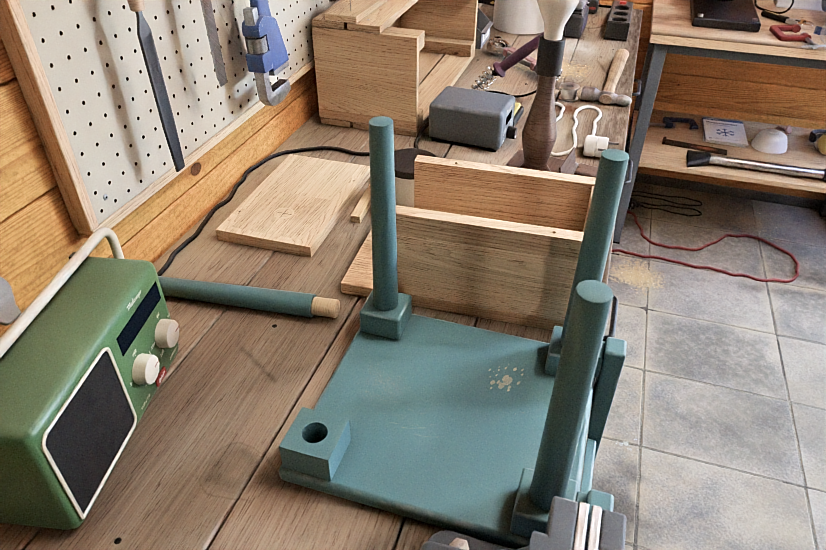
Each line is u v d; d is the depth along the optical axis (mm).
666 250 2446
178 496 609
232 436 664
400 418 661
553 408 476
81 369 557
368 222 986
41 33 635
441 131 1185
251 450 651
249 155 1106
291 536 577
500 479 604
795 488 1626
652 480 1643
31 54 625
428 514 577
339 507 601
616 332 2082
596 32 1732
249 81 1016
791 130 2431
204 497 608
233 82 974
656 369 1952
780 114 2519
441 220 739
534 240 722
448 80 1418
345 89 1206
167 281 830
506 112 1148
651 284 2282
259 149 1135
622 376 1928
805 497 1607
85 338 578
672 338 2061
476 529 567
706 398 1862
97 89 718
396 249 708
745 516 1564
